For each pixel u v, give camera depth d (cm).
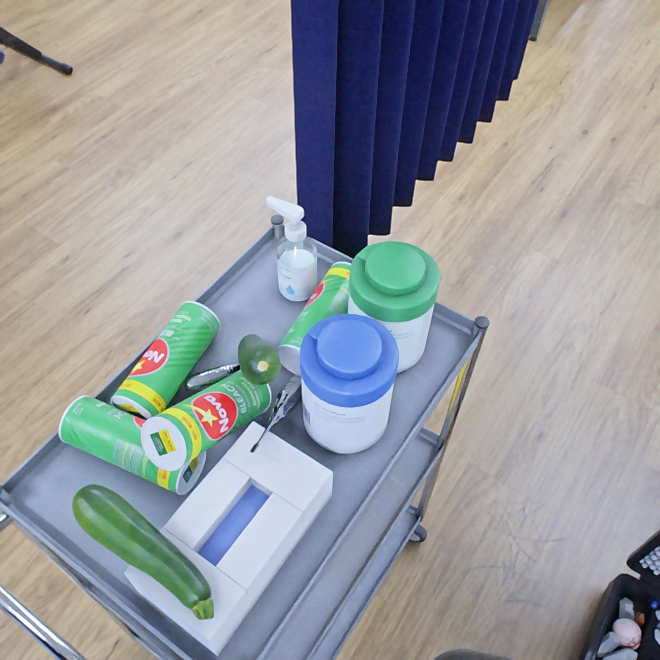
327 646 141.7
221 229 232.6
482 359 200.4
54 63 288.5
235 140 262.4
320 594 112.7
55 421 186.5
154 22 314.7
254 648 73.9
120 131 265.1
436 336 99.9
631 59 298.9
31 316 208.8
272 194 243.7
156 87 283.3
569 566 163.6
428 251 227.1
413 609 157.2
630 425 187.3
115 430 82.6
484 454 181.5
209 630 68.0
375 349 77.1
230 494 76.7
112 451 82.3
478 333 97.3
